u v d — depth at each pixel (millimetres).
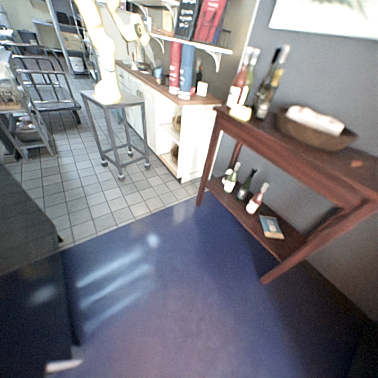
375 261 929
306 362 914
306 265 1296
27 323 531
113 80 1271
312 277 1287
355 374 831
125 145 1925
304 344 972
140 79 1635
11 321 473
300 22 839
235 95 904
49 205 1394
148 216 1469
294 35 902
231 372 841
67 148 2022
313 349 961
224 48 1202
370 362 825
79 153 1986
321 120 721
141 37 1348
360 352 911
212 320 988
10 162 1683
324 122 713
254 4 1011
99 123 2646
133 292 1030
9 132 1545
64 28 3949
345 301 1137
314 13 787
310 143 748
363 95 766
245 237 1465
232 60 1252
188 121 1368
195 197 1740
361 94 770
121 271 1107
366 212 584
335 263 1112
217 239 1405
